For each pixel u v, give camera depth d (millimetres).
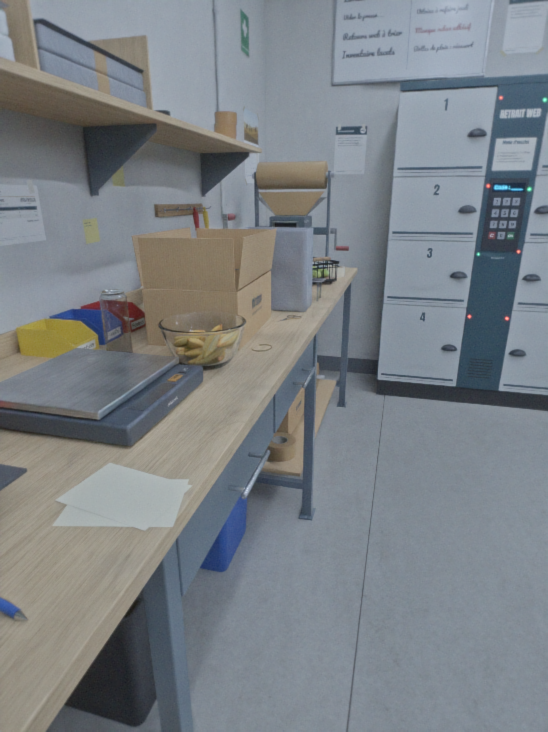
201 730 1187
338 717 1216
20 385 856
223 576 1672
